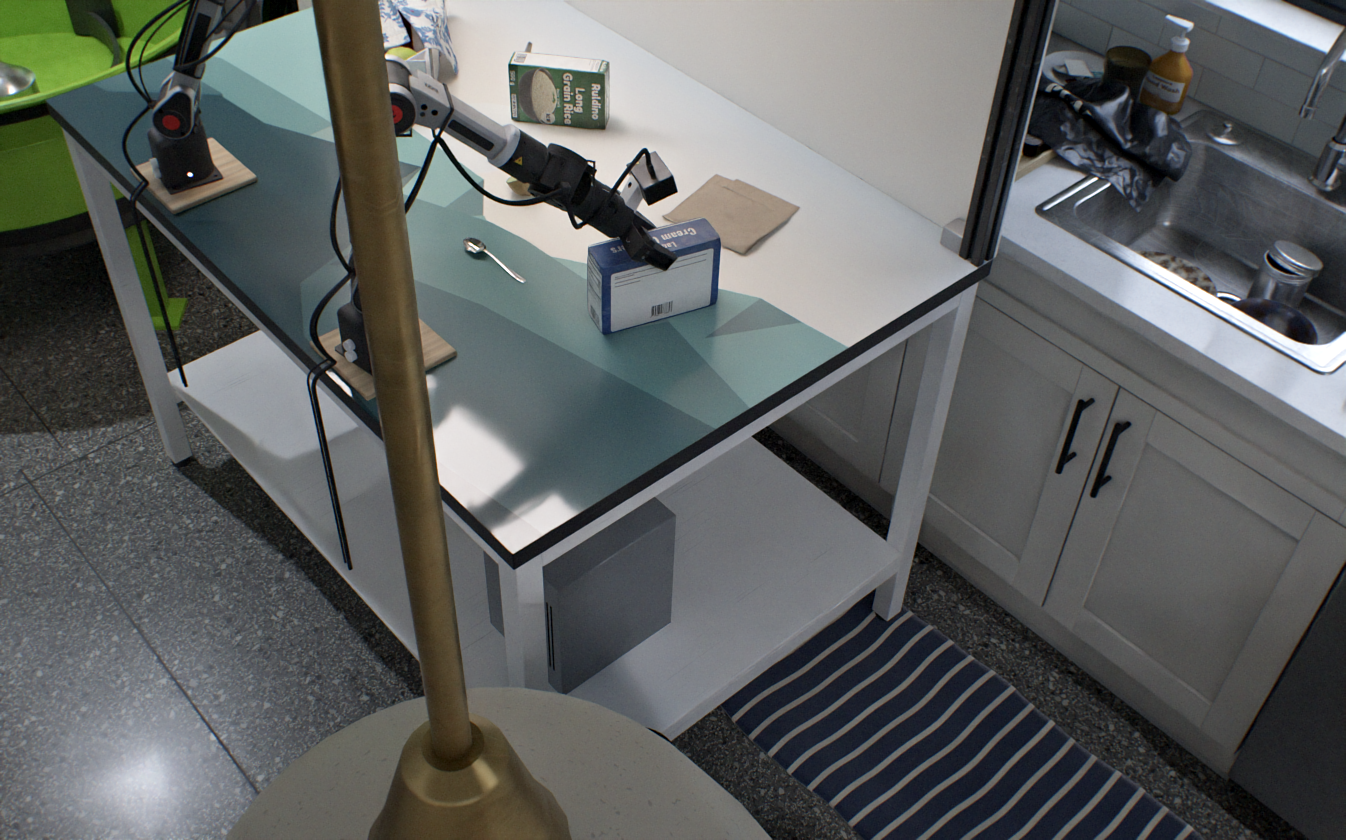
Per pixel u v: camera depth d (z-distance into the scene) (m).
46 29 3.818
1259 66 2.418
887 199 2.281
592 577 2.225
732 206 2.250
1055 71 2.595
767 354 1.996
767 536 2.655
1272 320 2.299
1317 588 2.115
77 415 3.185
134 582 2.838
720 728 2.615
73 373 3.287
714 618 2.510
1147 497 2.312
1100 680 2.704
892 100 2.184
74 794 2.487
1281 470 2.067
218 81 2.503
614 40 2.640
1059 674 2.721
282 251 2.146
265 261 2.127
